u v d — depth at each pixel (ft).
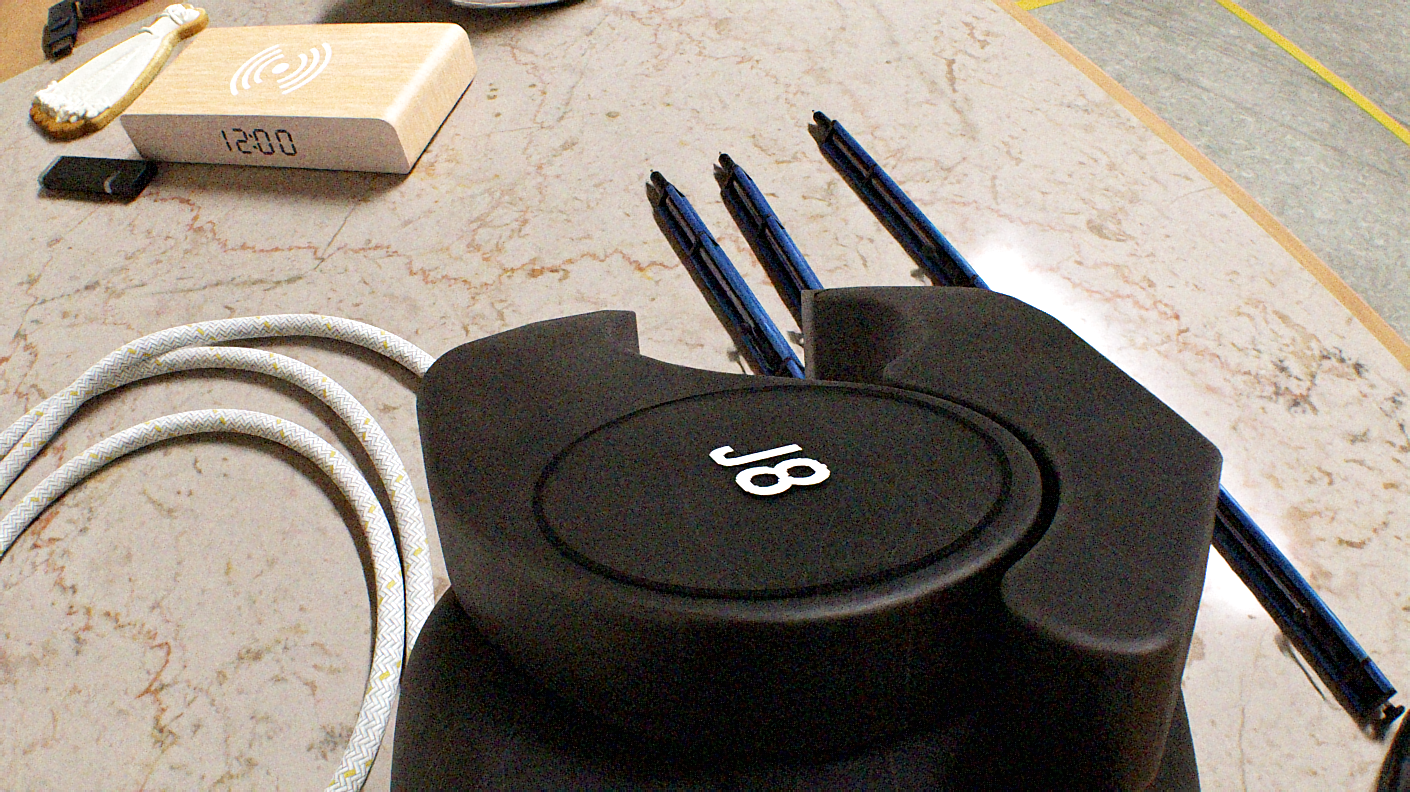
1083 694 0.164
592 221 1.099
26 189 1.306
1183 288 0.954
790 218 1.070
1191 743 0.203
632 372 0.327
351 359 1.003
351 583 0.834
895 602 0.182
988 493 0.219
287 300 1.072
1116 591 0.175
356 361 1.000
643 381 0.317
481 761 0.200
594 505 0.232
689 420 0.280
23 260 1.193
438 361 0.374
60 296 1.132
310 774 0.726
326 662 0.787
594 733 0.207
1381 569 0.737
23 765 0.739
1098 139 1.113
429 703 0.223
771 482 0.236
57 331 1.090
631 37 1.341
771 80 1.241
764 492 0.229
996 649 0.188
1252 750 0.663
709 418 0.280
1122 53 5.923
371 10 1.490
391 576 0.808
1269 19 6.115
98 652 0.808
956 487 0.224
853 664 0.184
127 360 0.985
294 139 1.182
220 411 0.944
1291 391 0.861
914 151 1.124
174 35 1.511
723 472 0.244
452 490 0.247
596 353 0.353
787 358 0.902
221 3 1.598
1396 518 0.764
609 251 1.065
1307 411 0.845
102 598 0.844
